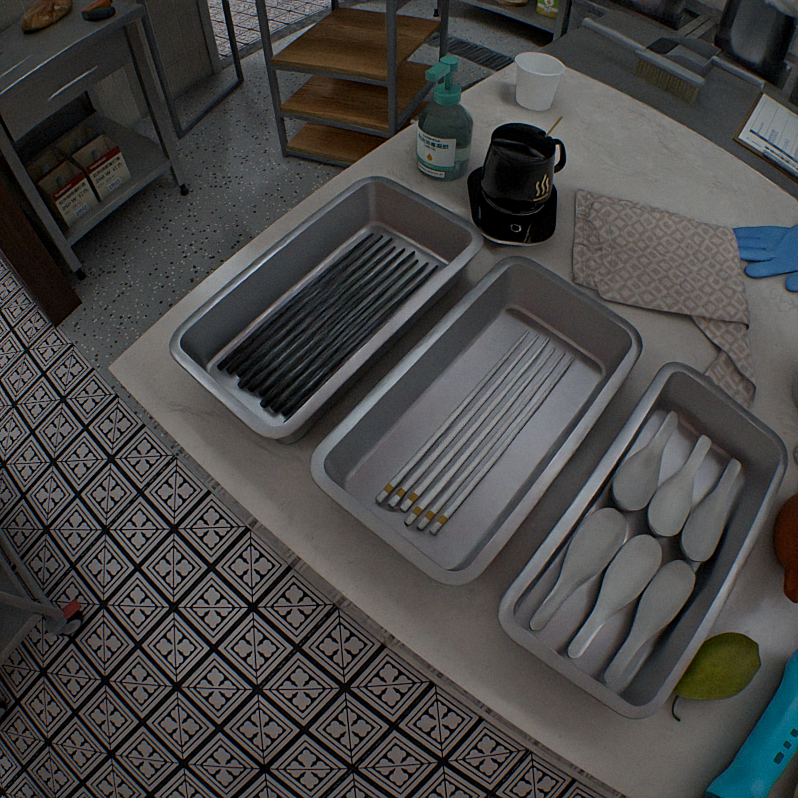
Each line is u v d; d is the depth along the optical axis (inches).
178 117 82.05
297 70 65.29
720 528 19.75
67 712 46.45
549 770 44.92
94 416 62.22
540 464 21.72
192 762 45.18
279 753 46.12
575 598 19.39
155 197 78.82
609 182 29.21
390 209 26.27
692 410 21.69
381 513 20.99
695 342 24.38
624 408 22.89
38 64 44.31
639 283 25.41
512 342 24.24
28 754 43.45
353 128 71.58
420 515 20.94
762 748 14.31
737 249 26.01
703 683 16.22
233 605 52.86
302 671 50.01
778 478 18.61
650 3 76.39
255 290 23.73
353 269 25.74
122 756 44.81
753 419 19.77
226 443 22.35
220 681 49.29
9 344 67.35
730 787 13.82
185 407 23.08
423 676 49.81
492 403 22.62
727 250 25.88
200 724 47.13
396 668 50.20
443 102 24.85
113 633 50.95
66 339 67.34
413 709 48.32
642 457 21.56
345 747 46.57
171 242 74.20
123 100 83.15
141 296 70.02
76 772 43.27
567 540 20.37
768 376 23.57
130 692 48.17
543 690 17.97
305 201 28.33
